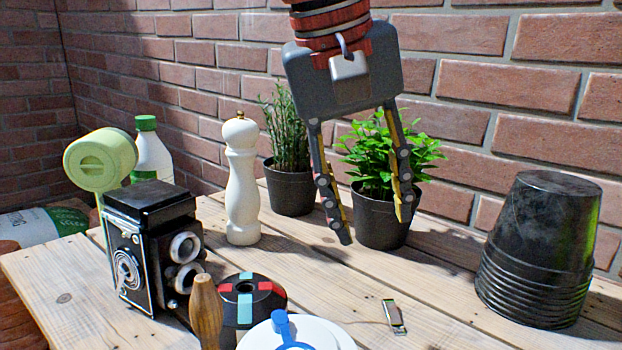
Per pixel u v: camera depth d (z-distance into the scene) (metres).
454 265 0.632
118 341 0.444
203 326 0.297
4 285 0.994
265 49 0.977
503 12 0.609
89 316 0.480
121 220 0.443
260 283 0.459
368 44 0.296
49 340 0.457
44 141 1.961
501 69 0.629
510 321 0.503
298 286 0.555
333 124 0.894
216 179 1.279
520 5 0.592
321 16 0.280
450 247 0.677
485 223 0.712
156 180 0.507
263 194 0.865
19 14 1.753
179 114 1.336
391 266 0.613
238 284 0.459
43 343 1.099
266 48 0.975
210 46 1.122
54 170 2.029
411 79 0.738
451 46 0.674
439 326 0.490
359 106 0.326
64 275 0.555
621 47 0.525
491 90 0.646
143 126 0.614
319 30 0.287
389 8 0.733
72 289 0.527
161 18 1.257
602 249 0.600
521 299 0.487
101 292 0.523
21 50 1.792
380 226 0.632
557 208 0.450
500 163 0.667
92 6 1.574
